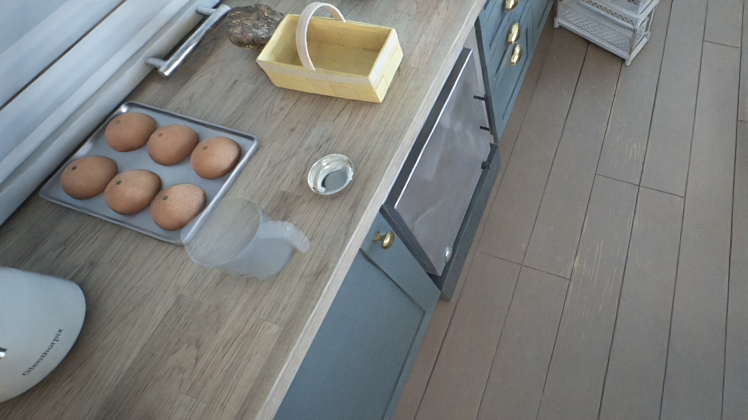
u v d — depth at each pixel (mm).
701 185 1699
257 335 610
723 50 2070
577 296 1487
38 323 558
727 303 1469
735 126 1842
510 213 1652
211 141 740
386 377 1096
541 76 2005
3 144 692
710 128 1839
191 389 576
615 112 1890
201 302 635
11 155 709
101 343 608
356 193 723
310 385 757
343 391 884
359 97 813
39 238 691
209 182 736
